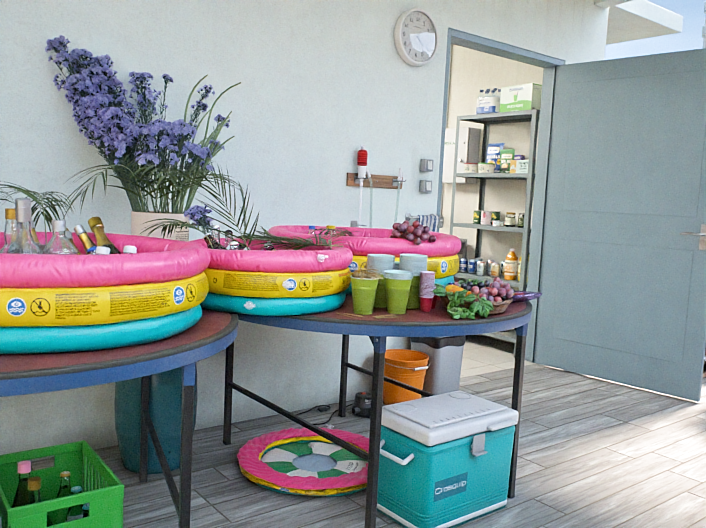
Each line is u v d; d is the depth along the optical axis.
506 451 2.402
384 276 2.205
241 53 3.025
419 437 2.174
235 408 3.203
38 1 2.488
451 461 2.219
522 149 5.211
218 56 2.957
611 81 4.216
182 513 1.663
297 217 3.308
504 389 4.011
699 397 3.912
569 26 4.511
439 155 3.875
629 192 4.156
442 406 2.391
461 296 2.169
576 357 4.449
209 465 2.691
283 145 3.214
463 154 5.496
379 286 2.277
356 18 3.403
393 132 3.638
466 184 5.678
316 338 3.460
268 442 2.845
